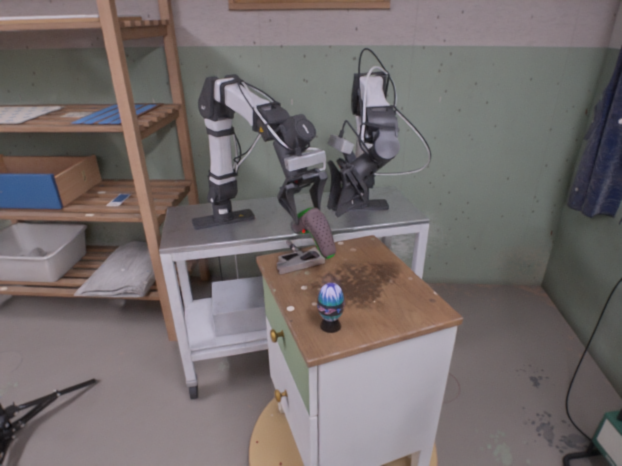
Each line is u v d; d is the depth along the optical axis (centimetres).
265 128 98.0
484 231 200.3
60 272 184.3
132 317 192.2
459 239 203.1
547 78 167.1
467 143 181.3
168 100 180.3
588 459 128.6
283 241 130.2
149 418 143.6
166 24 159.2
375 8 158.0
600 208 156.8
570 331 181.5
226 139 122.7
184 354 141.1
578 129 175.6
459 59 166.0
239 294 153.6
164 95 179.4
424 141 111.1
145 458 130.4
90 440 135.9
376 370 89.4
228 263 217.4
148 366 165.2
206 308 162.6
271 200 153.8
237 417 144.0
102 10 120.0
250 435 137.8
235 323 147.2
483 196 192.1
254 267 217.6
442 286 212.7
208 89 111.6
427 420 105.2
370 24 162.1
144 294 171.4
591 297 169.0
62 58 174.5
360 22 162.0
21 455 130.8
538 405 147.2
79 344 176.3
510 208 194.1
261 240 128.1
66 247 186.3
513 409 145.9
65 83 179.3
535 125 176.0
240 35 166.7
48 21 131.1
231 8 160.7
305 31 164.6
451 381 157.5
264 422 137.1
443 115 176.5
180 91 174.7
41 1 164.7
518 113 174.2
